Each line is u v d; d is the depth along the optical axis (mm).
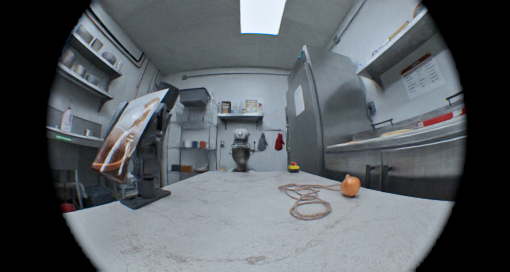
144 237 101
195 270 77
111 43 648
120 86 1129
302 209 276
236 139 1651
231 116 2004
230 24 1373
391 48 426
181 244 122
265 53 2053
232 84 2353
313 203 303
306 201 327
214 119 2209
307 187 447
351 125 940
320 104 950
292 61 2243
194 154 2076
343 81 1023
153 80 1993
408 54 361
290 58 2157
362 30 804
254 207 312
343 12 917
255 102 2089
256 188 517
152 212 190
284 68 2489
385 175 278
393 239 59
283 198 376
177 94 289
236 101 2151
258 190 486
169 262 75
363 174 444
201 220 216
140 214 161
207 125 2182
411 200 111
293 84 1381
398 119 643
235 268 94
